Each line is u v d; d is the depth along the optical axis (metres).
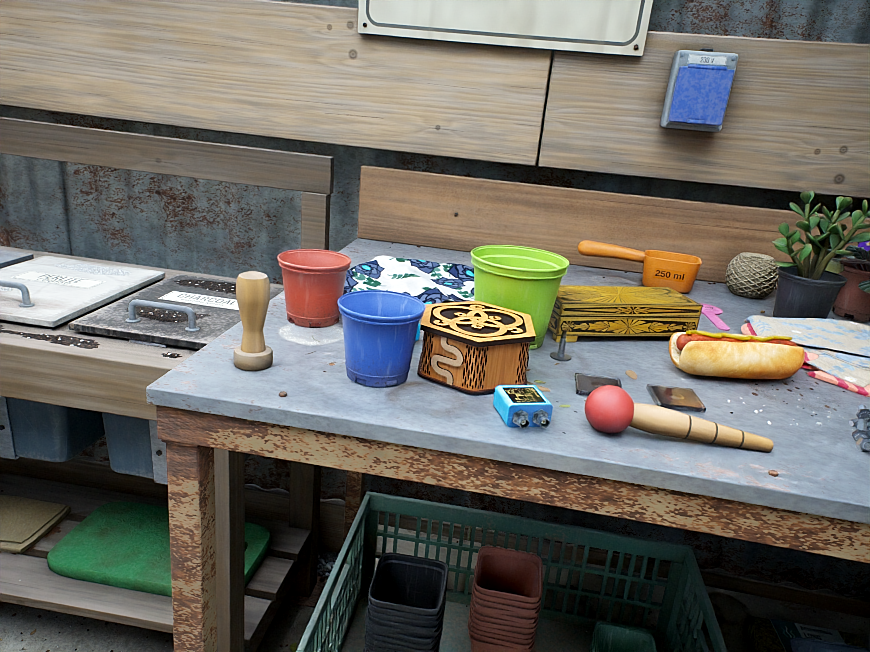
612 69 1.177
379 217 1.302
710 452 0.618
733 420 0.687
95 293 1.185
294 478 1.478
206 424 0.650
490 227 1.272
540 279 0.772
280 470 1.705
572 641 1.255
